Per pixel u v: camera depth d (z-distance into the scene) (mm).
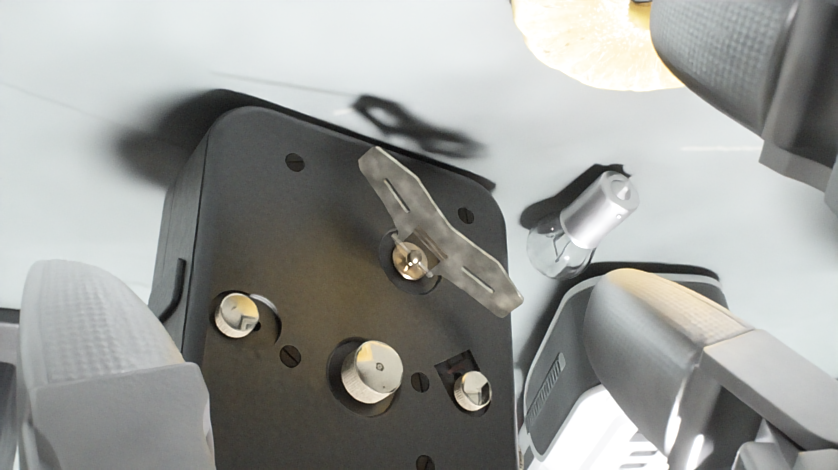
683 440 154
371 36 255
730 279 377
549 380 394
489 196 309
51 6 244
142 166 306
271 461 231
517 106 282
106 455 74
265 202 262
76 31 252
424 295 278
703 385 148
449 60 264
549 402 390
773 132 128
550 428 388
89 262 360
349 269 268
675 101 280
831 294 389
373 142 296
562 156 304
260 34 254
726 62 131
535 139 296
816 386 142
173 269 254
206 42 256
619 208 301
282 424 237
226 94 276
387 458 249
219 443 226
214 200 254
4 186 315
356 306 264
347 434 246
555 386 381
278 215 262
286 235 261
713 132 293
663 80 259
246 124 269
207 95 276
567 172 311
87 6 244
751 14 126
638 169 310
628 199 305
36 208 327
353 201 278
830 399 139
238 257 250
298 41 257
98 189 317
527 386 429
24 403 81
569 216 314
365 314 264
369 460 246
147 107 280
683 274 363
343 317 260
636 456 376
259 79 270
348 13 248
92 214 331
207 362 233
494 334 286
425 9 247
